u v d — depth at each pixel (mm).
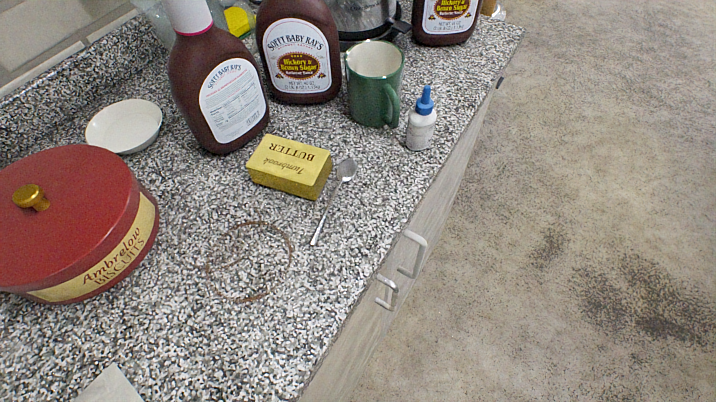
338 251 447
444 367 1193
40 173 420
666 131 1734
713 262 1383
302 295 418
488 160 1649
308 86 545
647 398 1144
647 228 1460
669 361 1200
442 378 1176
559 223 1475
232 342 391
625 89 1890
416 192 492
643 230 1456
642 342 1232
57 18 525
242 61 449
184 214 476
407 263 834
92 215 390
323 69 527
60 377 375
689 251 1407
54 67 528
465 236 1446
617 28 2170
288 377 373
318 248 449
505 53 649
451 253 1407
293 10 459
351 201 485
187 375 375
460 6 597
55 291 383
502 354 1213
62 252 367
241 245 452
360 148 534
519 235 1447
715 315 1278
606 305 1298
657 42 2095
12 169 424
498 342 1233
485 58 642
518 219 1485
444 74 620
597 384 1165
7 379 374
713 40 2100
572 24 2195
